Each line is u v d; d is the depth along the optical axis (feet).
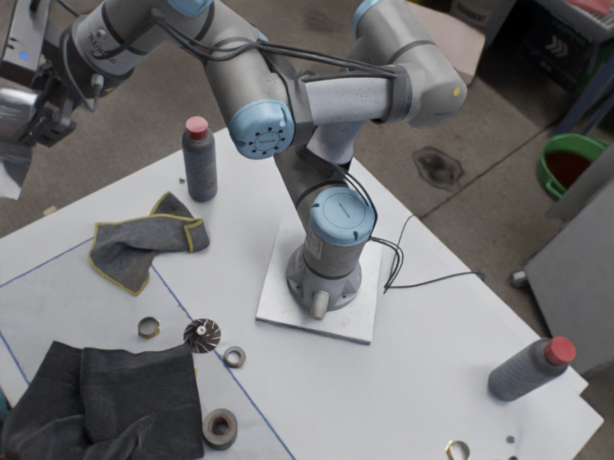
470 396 2.672
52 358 2.466
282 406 2.541
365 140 7.358
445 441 2.539
